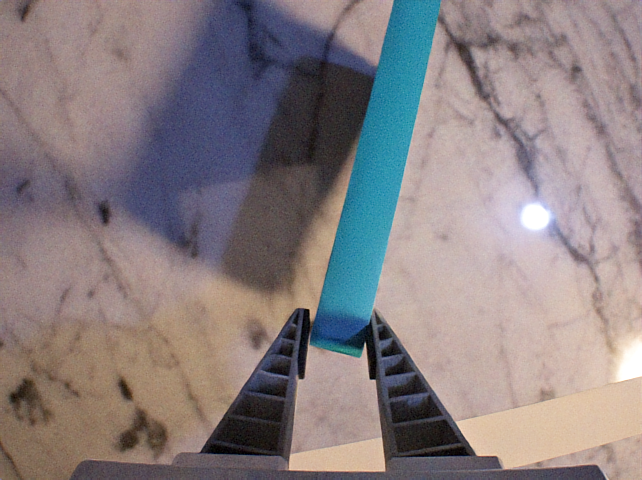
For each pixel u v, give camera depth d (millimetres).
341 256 156
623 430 261
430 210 259
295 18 257
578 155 256
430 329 262
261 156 261
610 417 260
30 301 268
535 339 260
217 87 260
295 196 261
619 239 257
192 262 264
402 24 168
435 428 107
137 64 261
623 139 255
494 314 260
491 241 259
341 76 258
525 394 262
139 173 263
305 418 266
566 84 254
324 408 265
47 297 267
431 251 260
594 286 258
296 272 263
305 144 260
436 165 258
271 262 263
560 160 256
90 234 265
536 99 255
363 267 155
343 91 258
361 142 162
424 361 262
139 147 263
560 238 258
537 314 260
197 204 263
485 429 263
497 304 260
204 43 259
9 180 265
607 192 256
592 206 257
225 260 264
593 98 254
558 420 261
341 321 152
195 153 262
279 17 258
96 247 265
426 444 108
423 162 258
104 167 264
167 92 261
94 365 268
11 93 264
